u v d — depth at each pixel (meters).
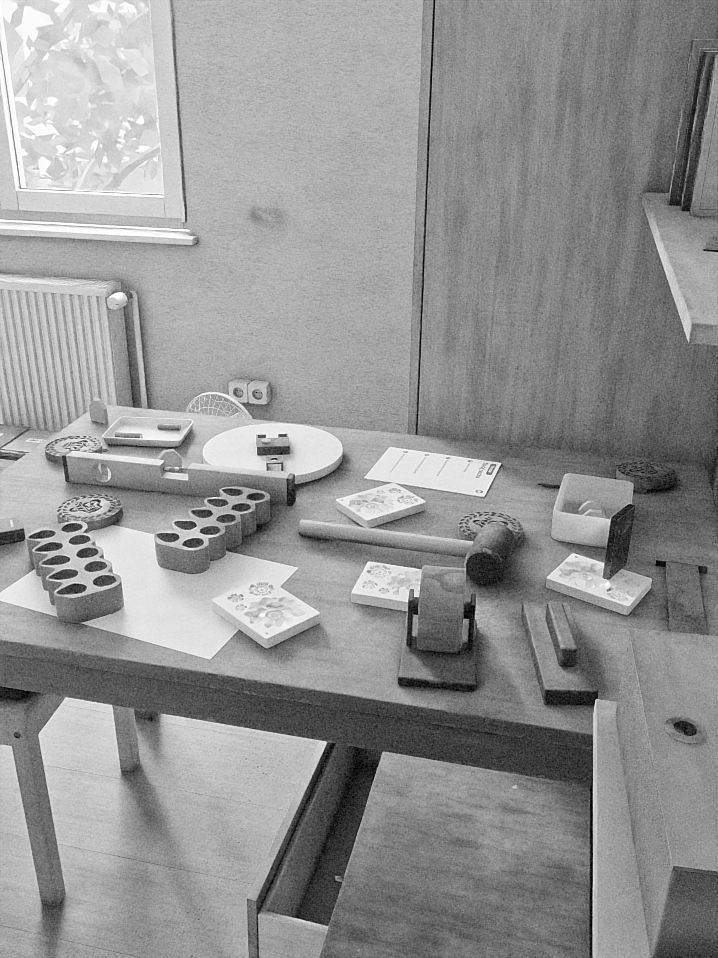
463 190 1.593
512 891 1.419
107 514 1.399
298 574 1.275
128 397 3.279
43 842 1.589
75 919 1.633
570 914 1.384
